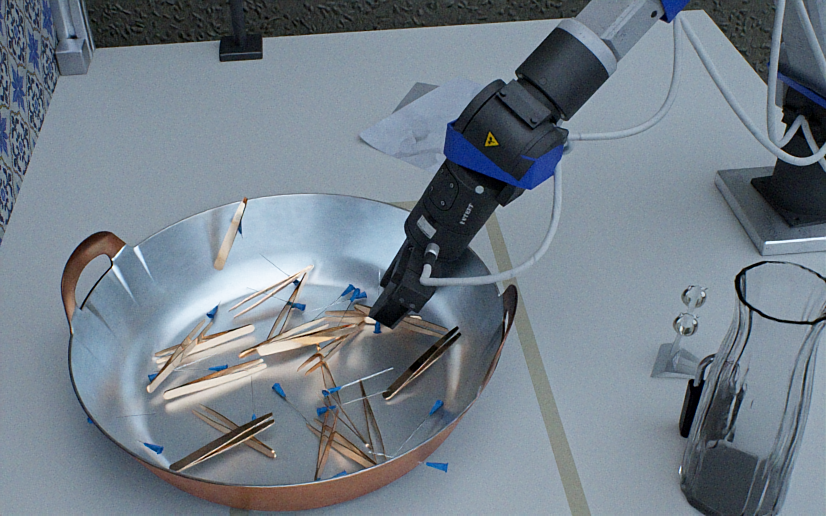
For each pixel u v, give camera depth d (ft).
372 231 3.198
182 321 3.103
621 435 2.726
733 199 3.522
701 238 3.422
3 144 3.590
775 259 3.323
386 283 3.056
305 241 3.251
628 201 3.605
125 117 4.156
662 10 2.514
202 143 3.979
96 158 3.905
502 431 2.745
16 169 3.720
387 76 4.398
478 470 2.639
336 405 2.824
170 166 3.849
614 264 3.318
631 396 2.840
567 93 2.474
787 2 2.884
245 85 4.357
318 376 2.917
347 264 3.249
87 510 2.560
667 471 2.624
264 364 2.939
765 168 3.651
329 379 2.906
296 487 2.286
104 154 3.928
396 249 3.172
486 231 3.477
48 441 2.748
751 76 4.334
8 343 3.067
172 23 5.312
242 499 2.380
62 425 2.794
